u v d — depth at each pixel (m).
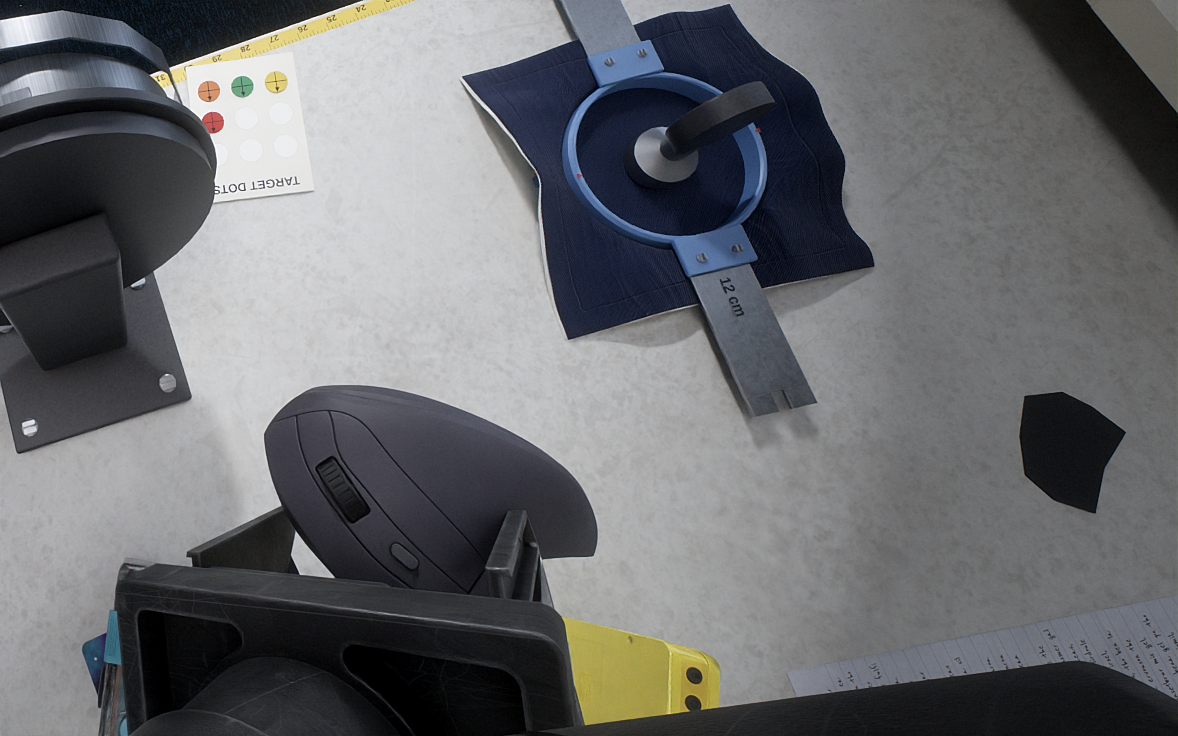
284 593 0.140
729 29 0.450
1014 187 0.406
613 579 0.385
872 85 0.432
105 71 0.271
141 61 1.543
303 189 0.466
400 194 0.457
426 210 0.452
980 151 0.413
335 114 0.477
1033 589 0.358
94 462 0.442
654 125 0.443
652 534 0.388
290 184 0.468
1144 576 0.353
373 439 0.203
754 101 0.364
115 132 0.249
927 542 0.369
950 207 0.408
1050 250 0.395
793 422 0.392
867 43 0.438
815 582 0.372
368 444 0.203
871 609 0.365
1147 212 0.393
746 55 0.440
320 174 0.468
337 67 0.486
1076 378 0.378
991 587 0.360
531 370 0.418
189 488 0.429
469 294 0.435
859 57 0.437
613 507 0.394
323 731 0.110
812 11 0.448
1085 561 0.358
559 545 0.200
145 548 0.424
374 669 0.130
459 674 0.124
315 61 0.489
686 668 0.271
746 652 0.368
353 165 0.466
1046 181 0.404
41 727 0.408
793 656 0.365
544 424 0.410
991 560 0.363
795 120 0.418
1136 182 0.398
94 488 0.438
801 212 0.412
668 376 0.407
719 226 0.422
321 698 0.119
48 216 0.296
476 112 0.463
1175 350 0.375
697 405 0.401
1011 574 0.361
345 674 0.127
